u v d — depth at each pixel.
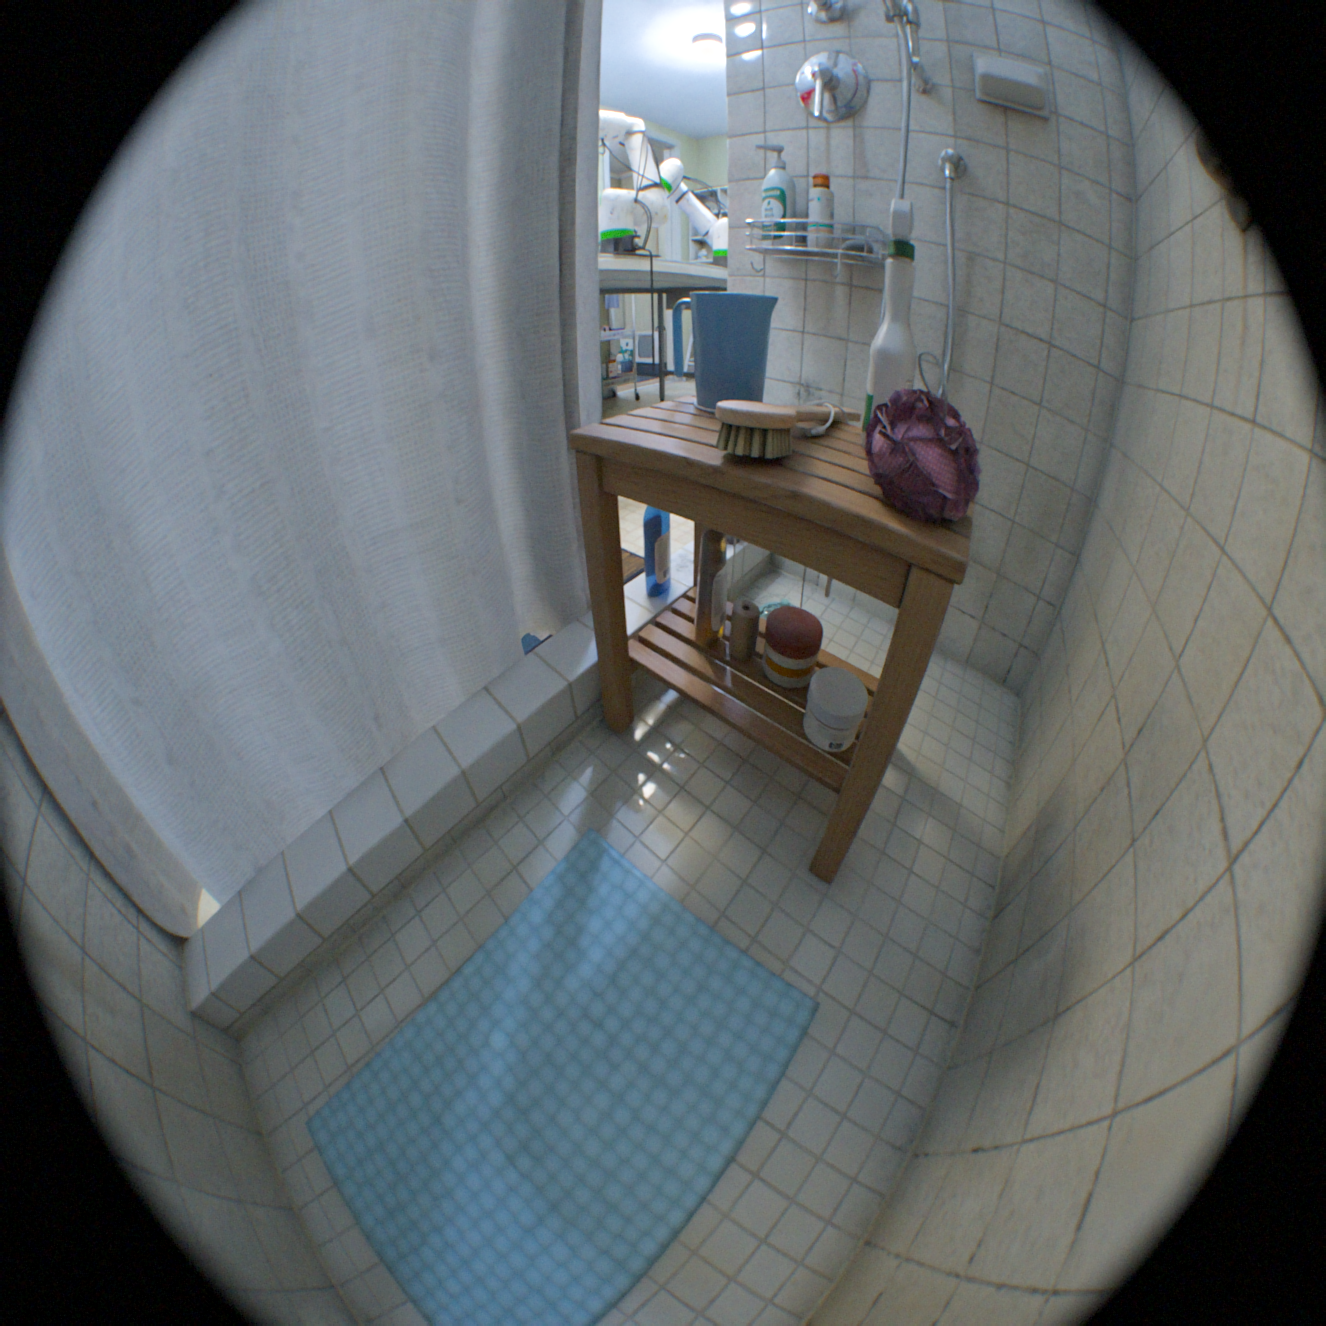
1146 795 0.204
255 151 0.130
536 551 0.772
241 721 0.389
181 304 0.148
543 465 0.653
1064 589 0.625
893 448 0.296
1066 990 0.211
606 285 1.962
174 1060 0.135
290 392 0.327
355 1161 0.246
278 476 0.341
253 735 0.408
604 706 0.748
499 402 0.626
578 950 0.499
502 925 0.516
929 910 0.504
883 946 0.480
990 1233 0.097
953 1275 0.089
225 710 0.367
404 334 0.391
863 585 0.354
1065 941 0.253
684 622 0.765
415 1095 0.335
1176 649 0.201
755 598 1.060
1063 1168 0.085
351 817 0.498
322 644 0.449
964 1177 0.174
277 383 0.304
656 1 0.827
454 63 0.229
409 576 0.554
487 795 0.626
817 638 0.609
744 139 0.631
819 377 0.838
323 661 0.454
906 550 0.302
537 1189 0.282
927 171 0.452
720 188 2.659
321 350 0.343
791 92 0.504
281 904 0.383
